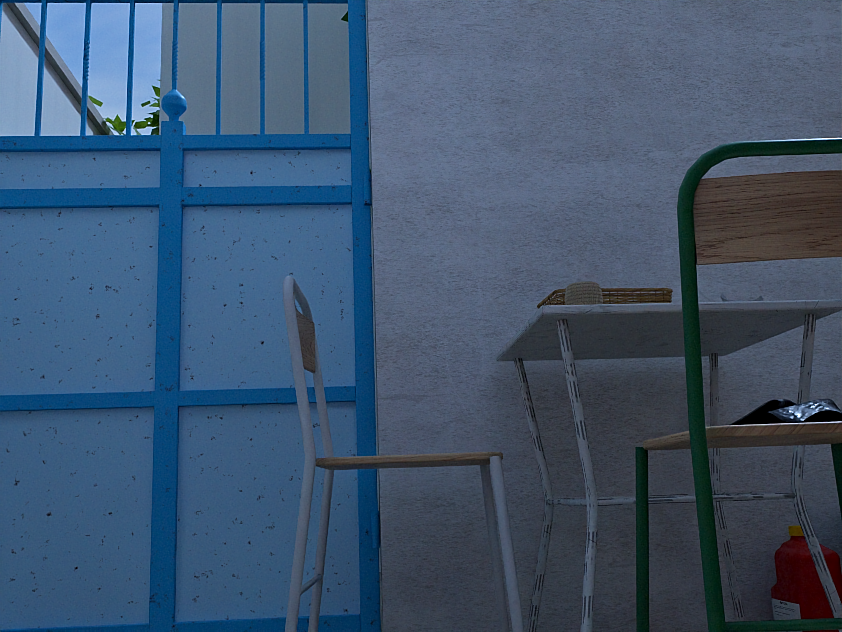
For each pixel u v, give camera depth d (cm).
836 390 234.2
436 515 221.3
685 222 121.2
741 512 226.2
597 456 226.8
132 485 225.7
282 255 240.1
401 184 238.0
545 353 215.6
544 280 235.1
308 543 225.6
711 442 134.5
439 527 220.8
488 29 248.6
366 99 248.5
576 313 168.9
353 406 233.2
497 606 203.5
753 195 121.5
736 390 232.5
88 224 238.4
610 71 248.4
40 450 226.0
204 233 239.9
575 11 251.4
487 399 227.9
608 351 215.9
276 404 232.0
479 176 239.8
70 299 234.1
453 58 246.2
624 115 246.0
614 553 222.2
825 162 247.0
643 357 228.0
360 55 251.0
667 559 222.7
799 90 250.9
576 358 225.7
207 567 222.9
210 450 228.7
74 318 233.2
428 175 239.0
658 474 226.8
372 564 223.7
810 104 250.2
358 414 231.0
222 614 220.9
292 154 245.9
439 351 229.6
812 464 229.8
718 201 122.0
